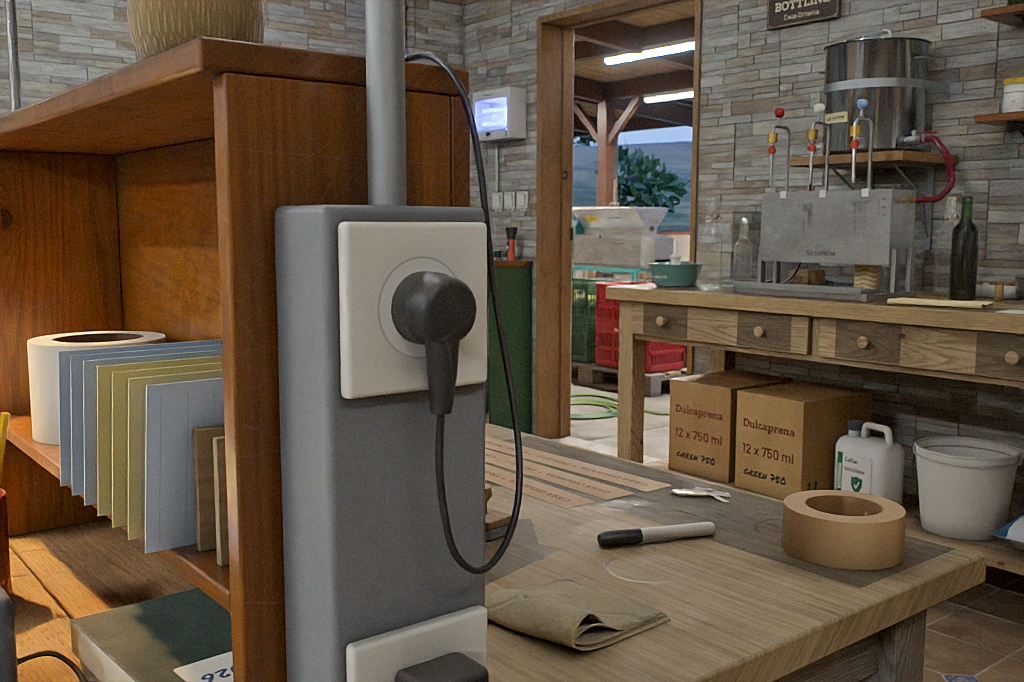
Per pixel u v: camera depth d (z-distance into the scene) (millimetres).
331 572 474
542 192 4715
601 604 847
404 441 492
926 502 2789
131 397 584
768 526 1090
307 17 4556
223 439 552
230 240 485
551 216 4765
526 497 1204
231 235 485
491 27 4923
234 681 523
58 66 3910
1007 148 2989
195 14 565
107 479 653
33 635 775
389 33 479
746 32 3713
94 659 655
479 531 528
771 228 3160
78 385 688
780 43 3601
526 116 4762
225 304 494
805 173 3558
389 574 494
